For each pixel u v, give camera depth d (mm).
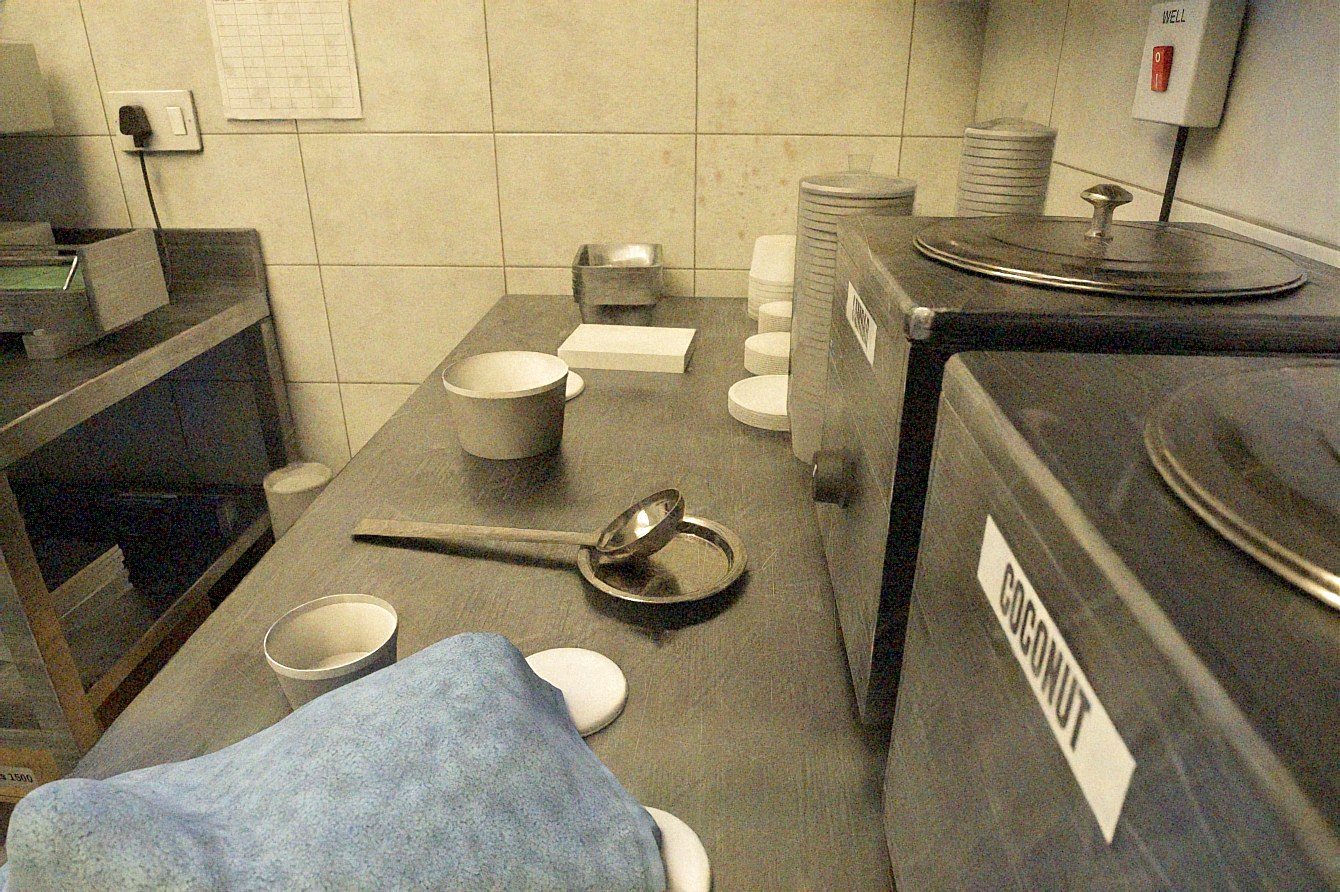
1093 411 250
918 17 1158
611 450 797
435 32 1192
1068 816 191
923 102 1203
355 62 1210
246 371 1421
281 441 1423
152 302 1130
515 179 1273
